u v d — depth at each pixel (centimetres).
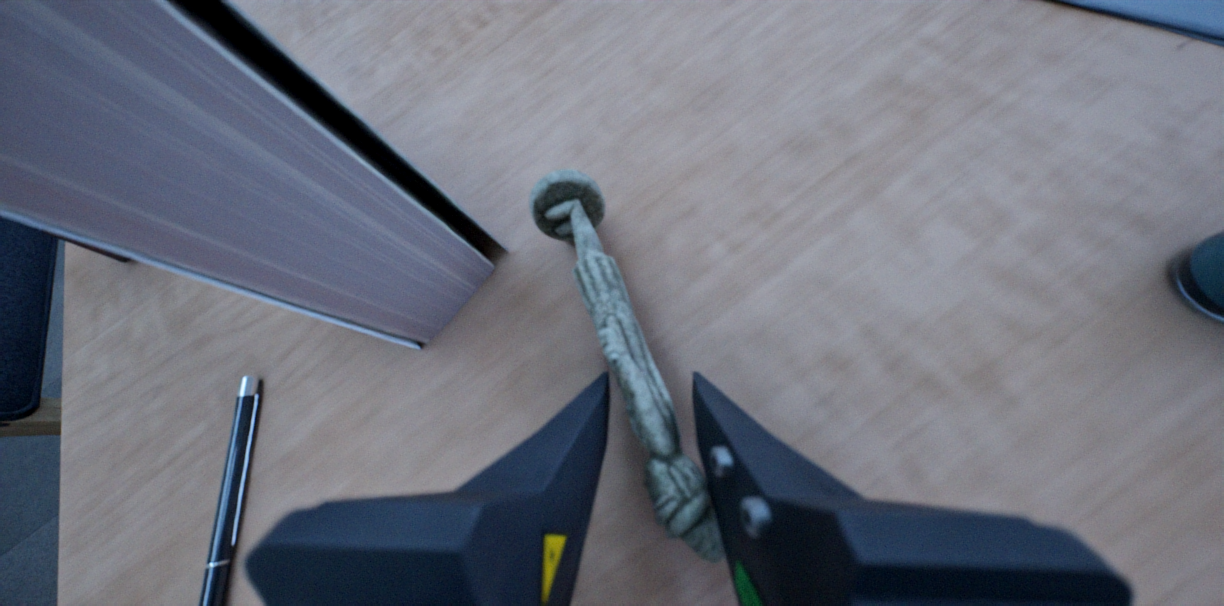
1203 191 12.4
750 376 13.6
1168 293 11.7
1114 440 10.9
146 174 7.9
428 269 14.6
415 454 15.4
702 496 9.8
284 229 10.3
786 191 15.6
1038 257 12.8
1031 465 11.1
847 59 17.0
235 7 7.8
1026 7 15.9
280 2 30.5
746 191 16.0
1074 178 13.4
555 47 21.6
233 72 8.1
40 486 119.9
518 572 6.1
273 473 16.5
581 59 20.8
